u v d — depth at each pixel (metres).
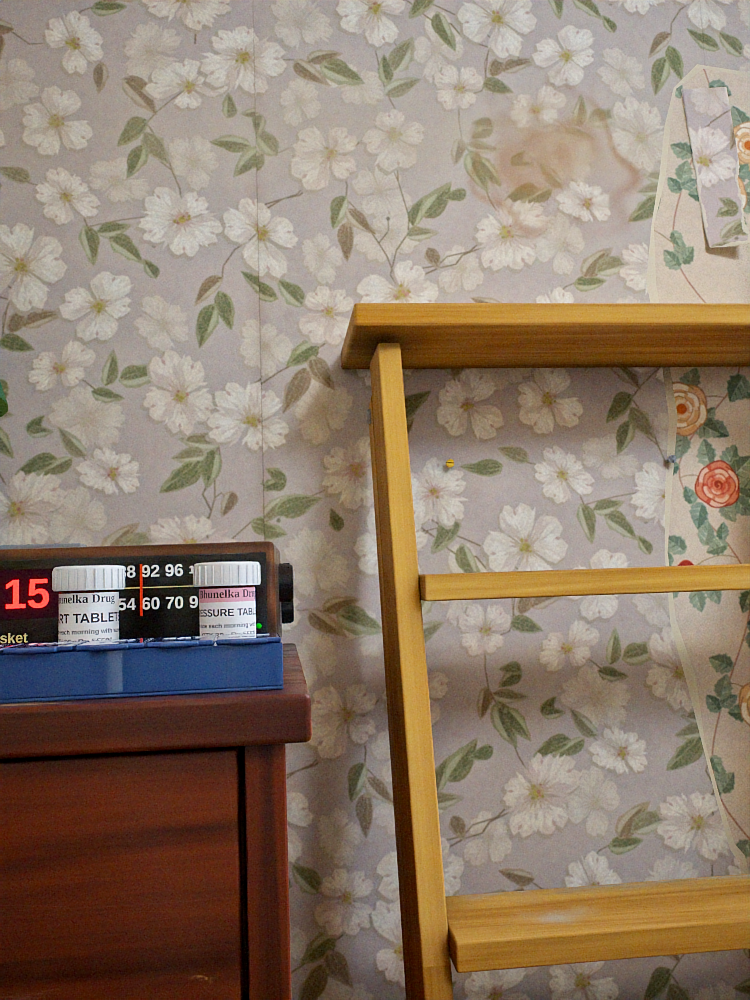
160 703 0.373
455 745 0.775
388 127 0.833
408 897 0.584
